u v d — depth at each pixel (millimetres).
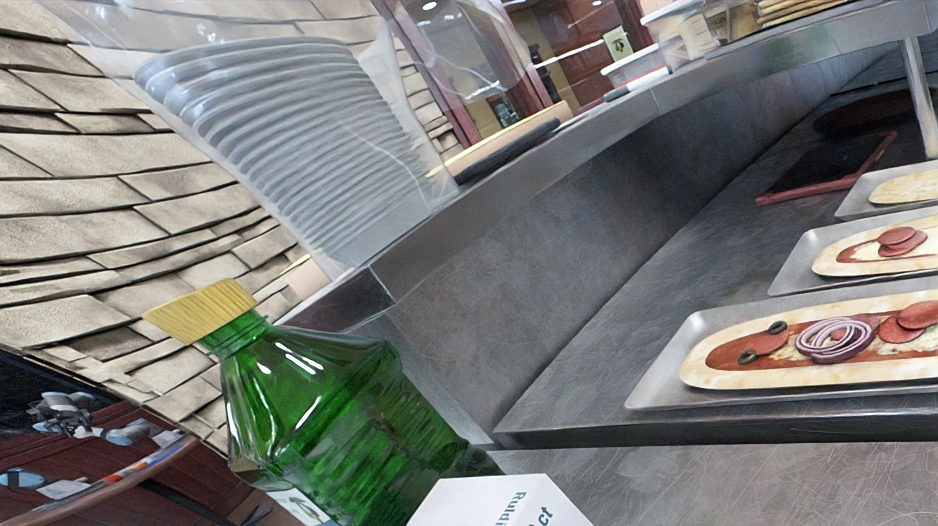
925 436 391
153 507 3377
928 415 375
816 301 507
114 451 3228
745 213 802
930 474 332
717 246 732
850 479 349
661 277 716
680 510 377
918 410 376
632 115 646
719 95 944
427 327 496
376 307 410
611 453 454
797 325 485
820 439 425
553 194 632
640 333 606
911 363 390
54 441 3060
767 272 612
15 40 1060
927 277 464
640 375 534
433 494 338
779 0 671
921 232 537
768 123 1116
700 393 470
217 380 1276
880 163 789
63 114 1089
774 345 463
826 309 483
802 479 362
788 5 674
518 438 558
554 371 617
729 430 447
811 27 568
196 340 260
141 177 1149
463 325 537
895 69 1481
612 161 720
